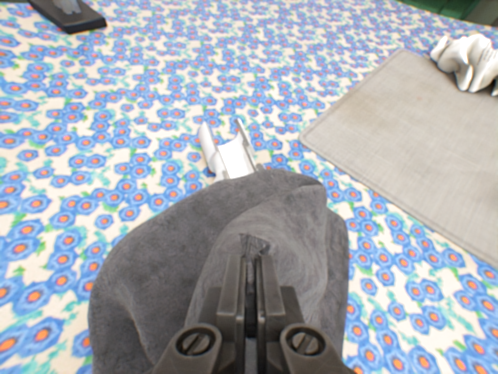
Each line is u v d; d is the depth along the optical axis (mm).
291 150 327
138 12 453
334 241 255
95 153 283
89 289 211
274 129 344
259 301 76
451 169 342
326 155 327
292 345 63
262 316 71
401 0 789
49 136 287
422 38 546
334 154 330
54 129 293
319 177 309
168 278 192
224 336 69
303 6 562
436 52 476
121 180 269
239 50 436
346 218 282
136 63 378
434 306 242
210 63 405
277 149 325
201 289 149
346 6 590
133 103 333
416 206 301
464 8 736
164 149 299
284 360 59
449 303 246
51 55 358
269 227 160
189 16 473
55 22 385
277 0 561
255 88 387
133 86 350
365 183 310
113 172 273
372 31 540
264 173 221
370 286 244
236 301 74
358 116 379
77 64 358
